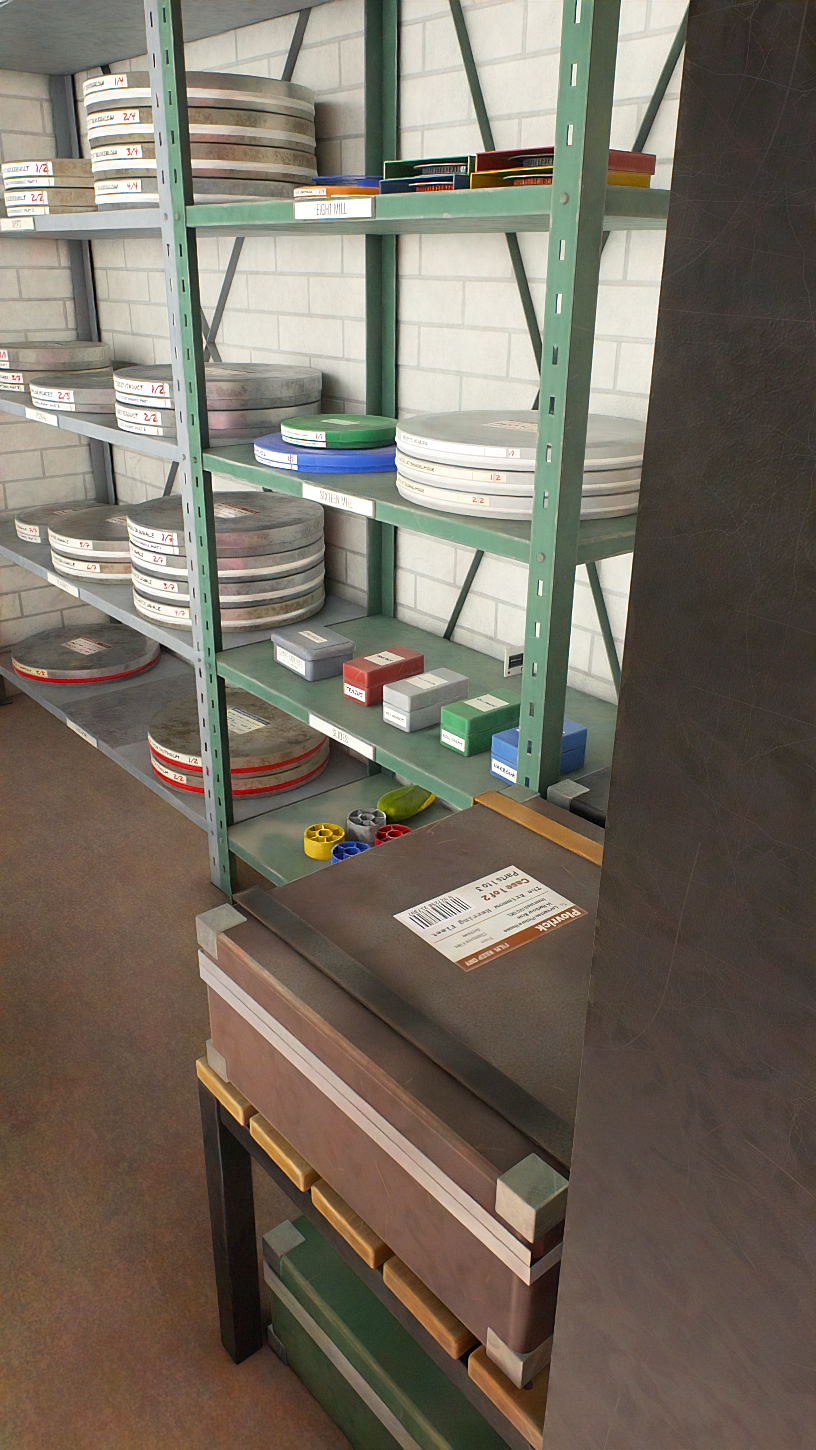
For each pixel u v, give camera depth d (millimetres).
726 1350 473
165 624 2005
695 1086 446
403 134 1744
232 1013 953
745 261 334
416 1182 774
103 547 2235
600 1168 510
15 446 2765
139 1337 1212
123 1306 1247
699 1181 459
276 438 1670
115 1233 1341
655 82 1372
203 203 1685
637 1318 518
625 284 1486
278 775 2136
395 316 1873
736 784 389
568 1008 848
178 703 2343
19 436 2763
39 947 1896
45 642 2849
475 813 1148
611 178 1121
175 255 1601
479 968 895
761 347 337
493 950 918
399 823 2049
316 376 1930
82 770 2555
